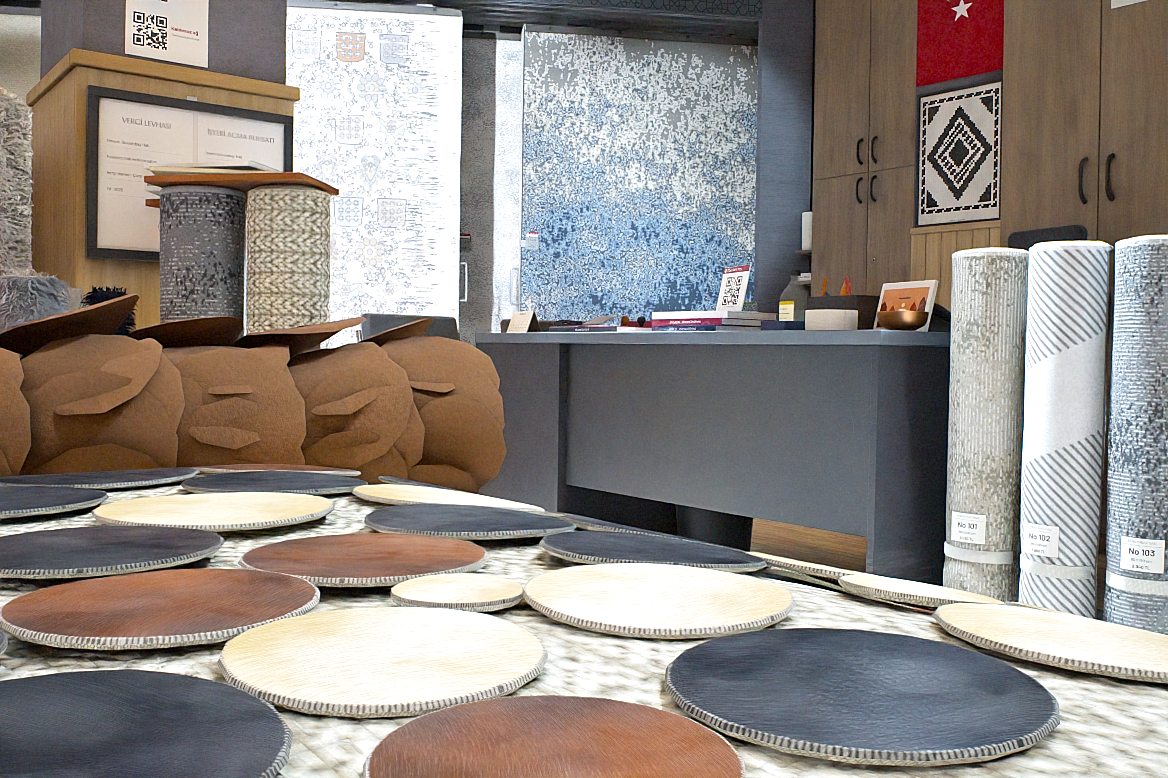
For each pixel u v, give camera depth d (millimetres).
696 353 2598
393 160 5858
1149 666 342
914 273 4784
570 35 6195
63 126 2330
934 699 306
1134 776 265
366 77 5818
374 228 5856
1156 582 1820
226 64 2453
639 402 2768
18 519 658
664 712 294
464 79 6298
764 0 6034
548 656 364
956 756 266
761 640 366
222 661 327
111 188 2264
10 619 368
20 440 944
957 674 330
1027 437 2009
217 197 1920
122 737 264
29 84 5901
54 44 2479
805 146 6106
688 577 464
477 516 641
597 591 432
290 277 1897
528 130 6176
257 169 2179
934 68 4698
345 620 377
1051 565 1961
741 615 400
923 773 267
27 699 286
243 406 1098
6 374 953
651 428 2732
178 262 1910
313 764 266
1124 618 1854
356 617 382
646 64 6274
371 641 353
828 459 2279
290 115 2545
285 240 1893
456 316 5948
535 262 6210
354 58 5804
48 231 2460
